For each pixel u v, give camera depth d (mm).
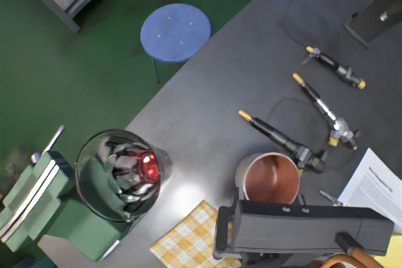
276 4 368
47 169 217
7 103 1229
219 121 346
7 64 1260
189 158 341
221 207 232
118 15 1274
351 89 349
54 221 229
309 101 348
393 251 261
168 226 331
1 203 1146
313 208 137
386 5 278
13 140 1202
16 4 1310
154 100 351
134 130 347
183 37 775
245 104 348
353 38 360
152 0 1281
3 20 1297
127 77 1226
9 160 1188
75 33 1269
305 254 129
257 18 364
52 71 1244
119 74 1229
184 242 324
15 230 211
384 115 343
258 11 366
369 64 354
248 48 358
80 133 1198
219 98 350
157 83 1220
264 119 346
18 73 1250
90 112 1210
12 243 208
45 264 649
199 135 344
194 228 326
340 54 356
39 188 217
